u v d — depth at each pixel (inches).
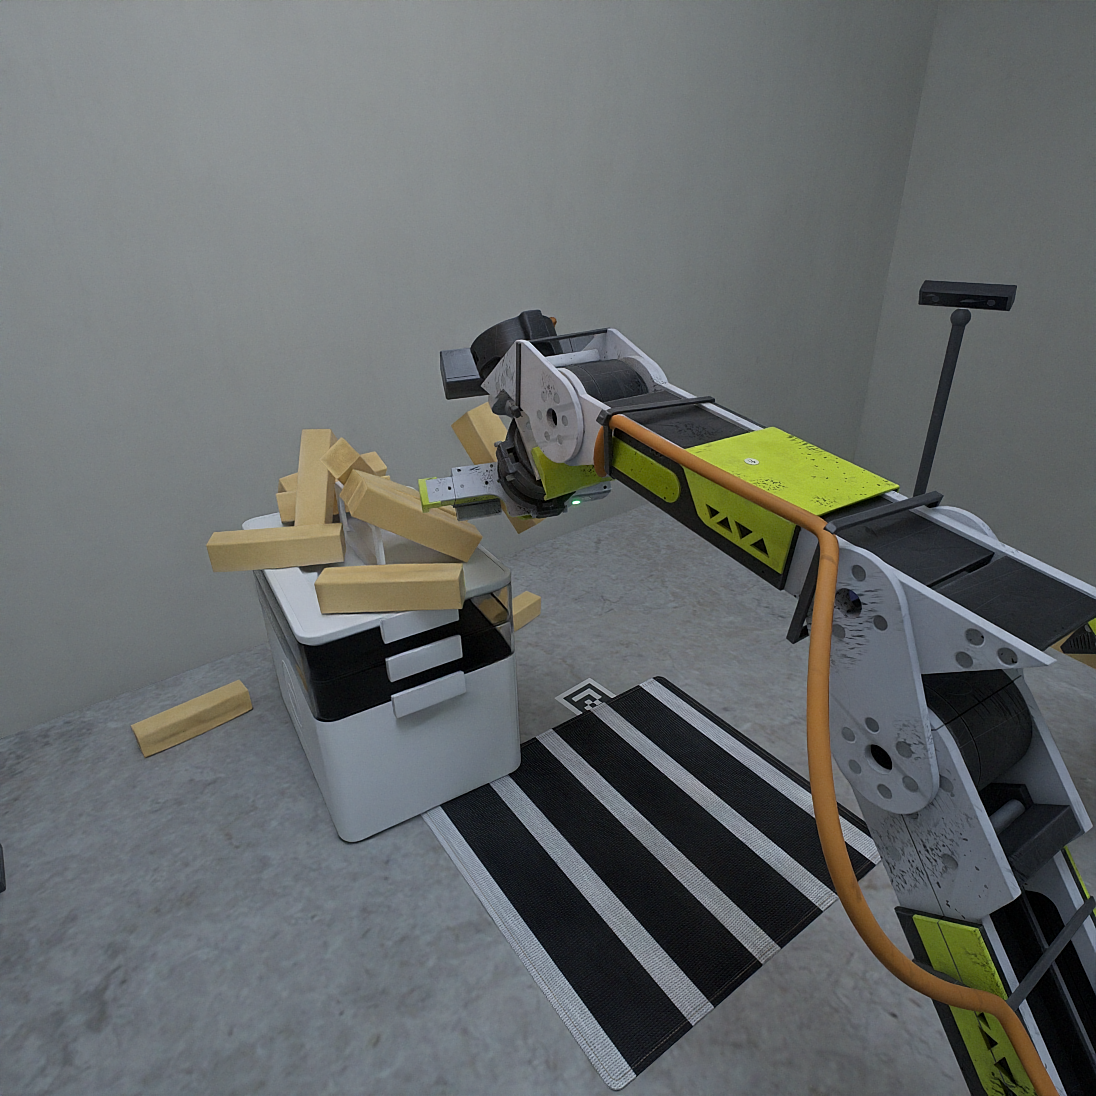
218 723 32.32
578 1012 20.79
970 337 66.62
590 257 47.16
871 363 74.83
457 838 26.45
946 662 9.58
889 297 71.46
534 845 26.11
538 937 22.89
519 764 29.51
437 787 27.33
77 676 36.04
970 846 10.03
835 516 11.51
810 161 57.68
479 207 40.98
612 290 49.32
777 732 31.43
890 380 73.82
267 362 36.58
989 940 10.15
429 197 38.93
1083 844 25.86
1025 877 9.92
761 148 53.66
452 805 27.88
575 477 18.24
